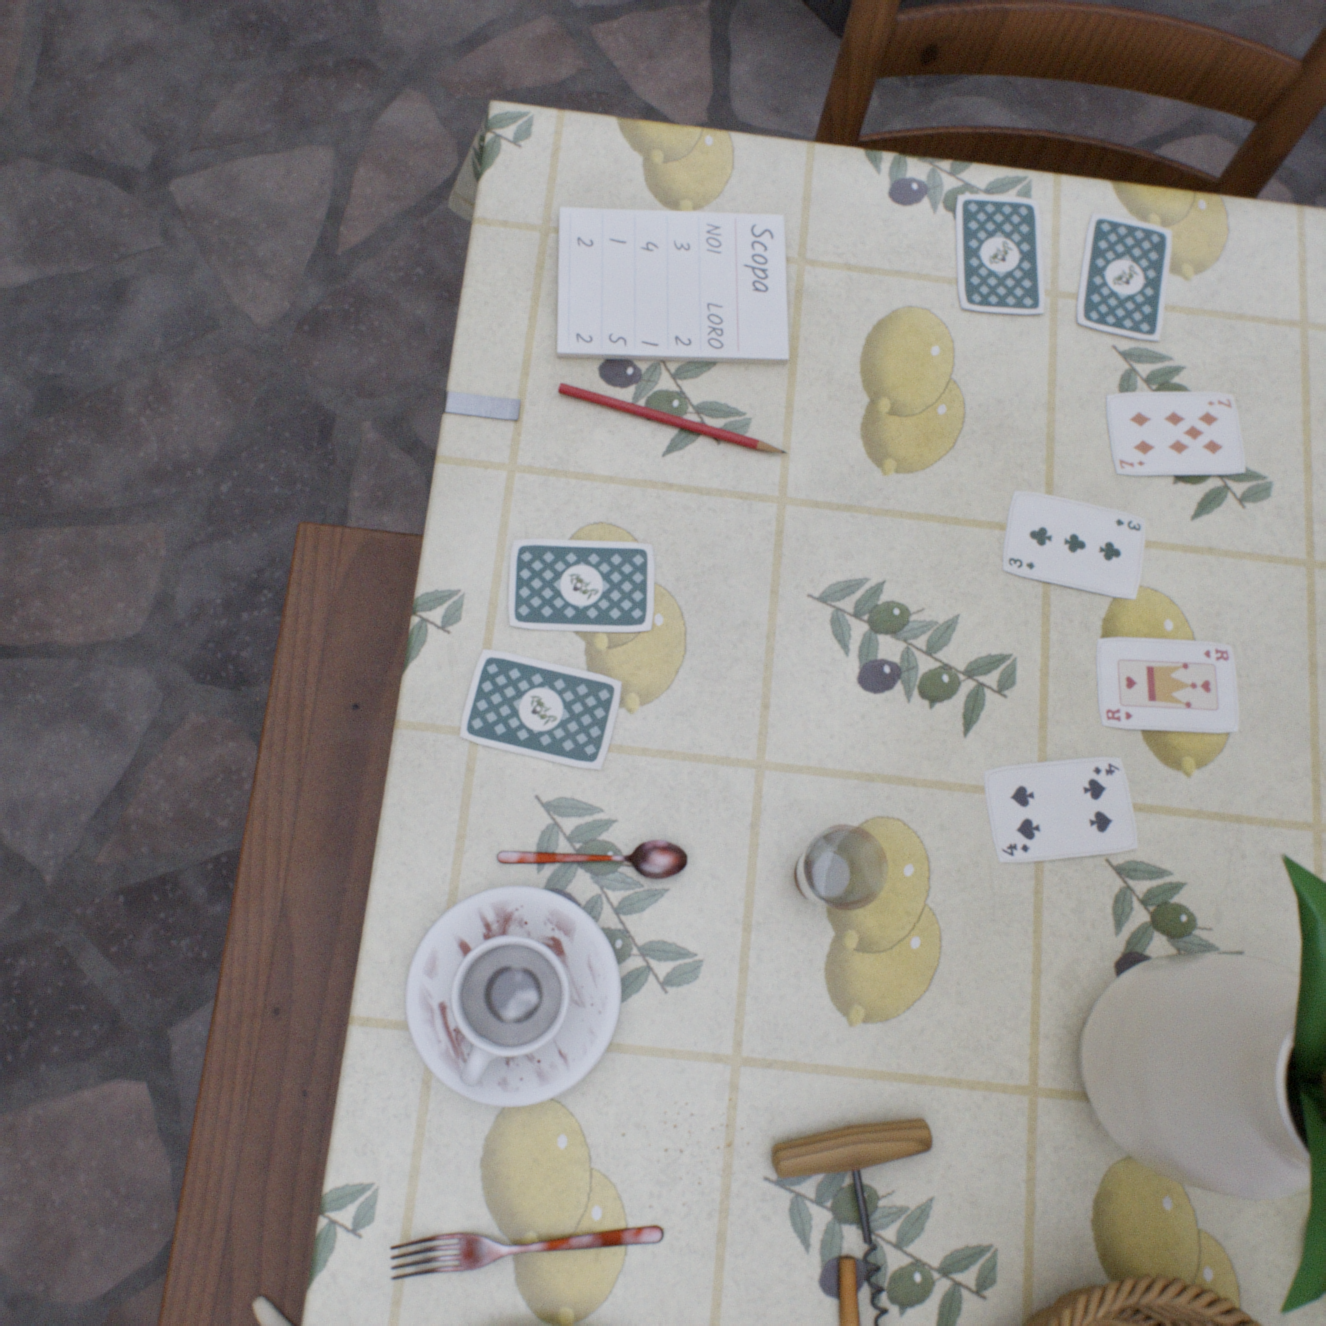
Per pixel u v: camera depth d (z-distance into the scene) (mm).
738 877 729
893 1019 715
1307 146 1780
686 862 722
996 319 826
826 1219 688
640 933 718
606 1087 697
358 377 1608
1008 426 808
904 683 763
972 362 818
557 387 795
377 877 717
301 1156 967
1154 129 1771
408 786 730
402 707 741
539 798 733
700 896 725
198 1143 964
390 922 711
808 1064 707
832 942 724
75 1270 1345
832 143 987
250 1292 942
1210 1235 698
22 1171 1365
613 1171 687
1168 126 1774
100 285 1618
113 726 1484
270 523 1556
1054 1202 697
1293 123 935
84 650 1505
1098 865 744
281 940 1004
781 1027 711
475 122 1708
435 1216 676
